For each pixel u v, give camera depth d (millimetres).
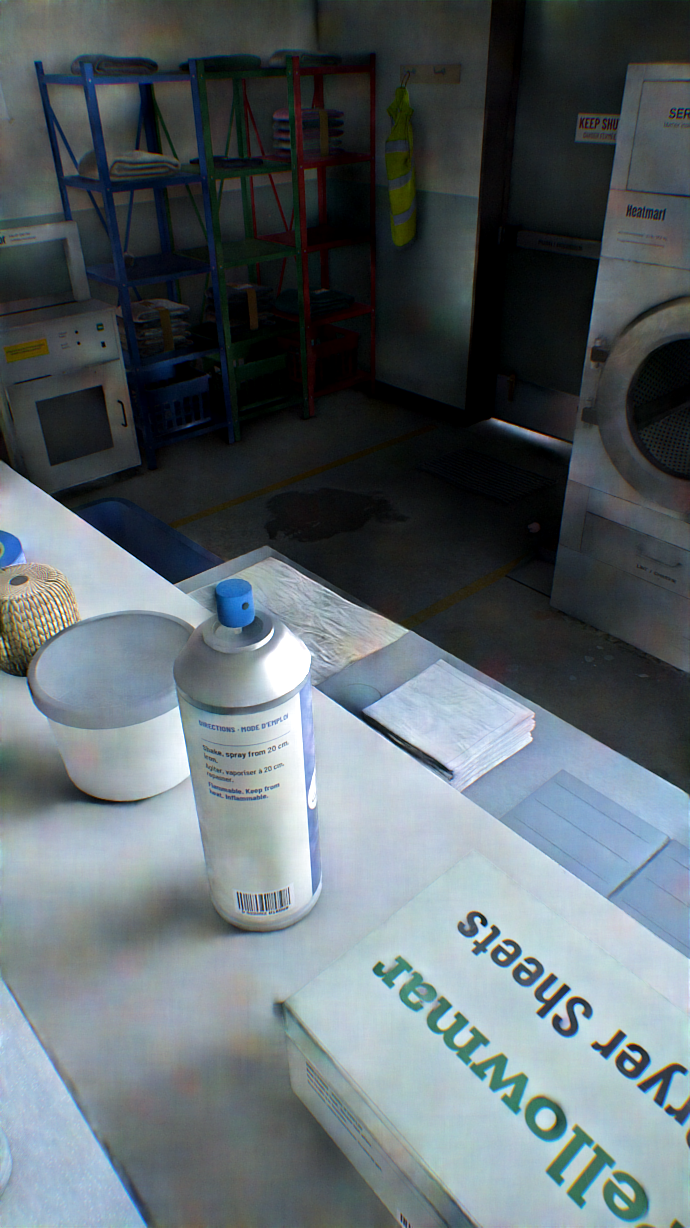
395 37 4235
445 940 383
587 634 3156
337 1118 362
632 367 2585
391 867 504
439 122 4229
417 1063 337
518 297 4514
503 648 3094
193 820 538
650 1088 328
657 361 3000
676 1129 316
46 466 4044
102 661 541
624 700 2836
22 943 467
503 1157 309
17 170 3887
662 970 446
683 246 2369
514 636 3155
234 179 4614
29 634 636
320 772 571
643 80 2285
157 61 4101
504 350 4719
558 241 4141
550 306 4387
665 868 1143
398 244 4575
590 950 377
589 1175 304
